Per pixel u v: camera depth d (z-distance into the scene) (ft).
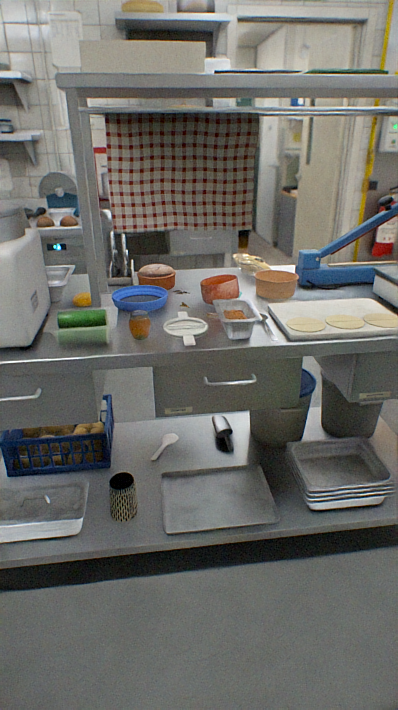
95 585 4.990
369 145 10.931
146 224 4.741
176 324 4.132
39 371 3.561
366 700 3.944
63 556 4.606
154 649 4.356
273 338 3.832
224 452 6.059
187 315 4.272
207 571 5.138
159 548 4.732
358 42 10.257
